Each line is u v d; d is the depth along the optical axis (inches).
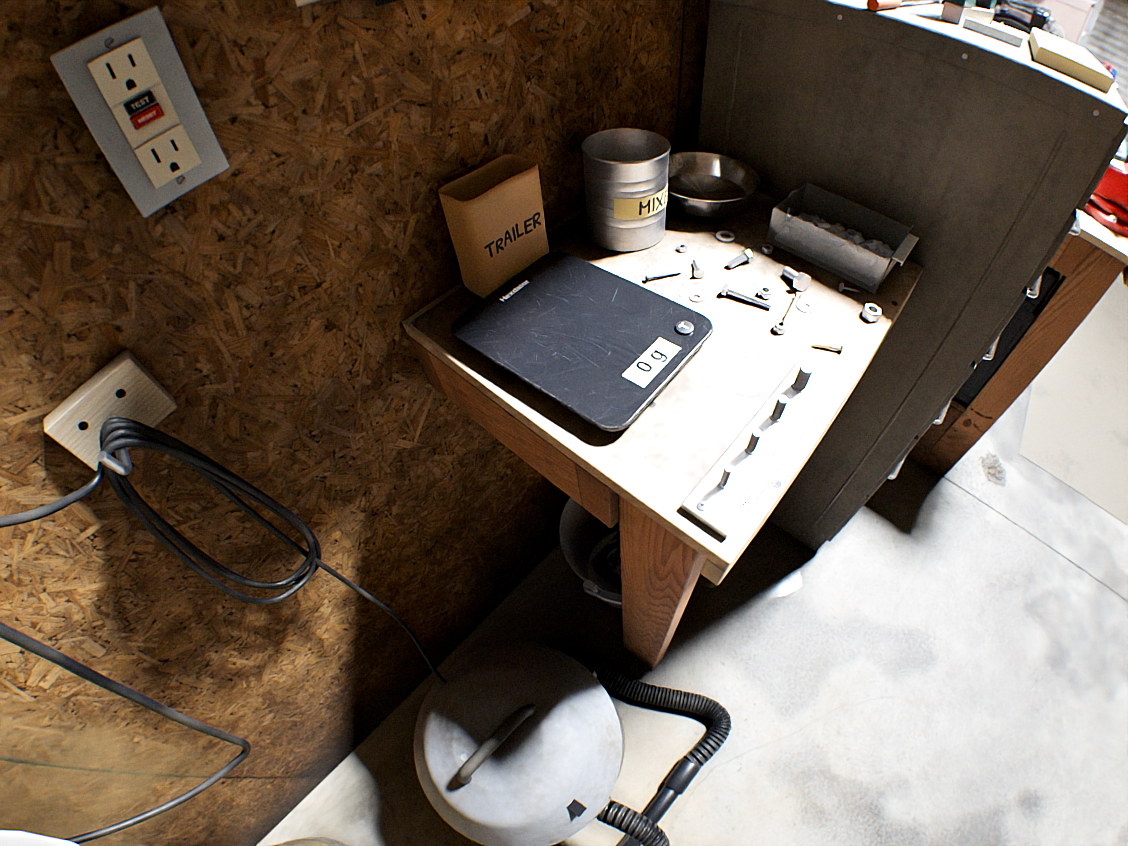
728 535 14.17
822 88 20.32
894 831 32.69
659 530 17.03
